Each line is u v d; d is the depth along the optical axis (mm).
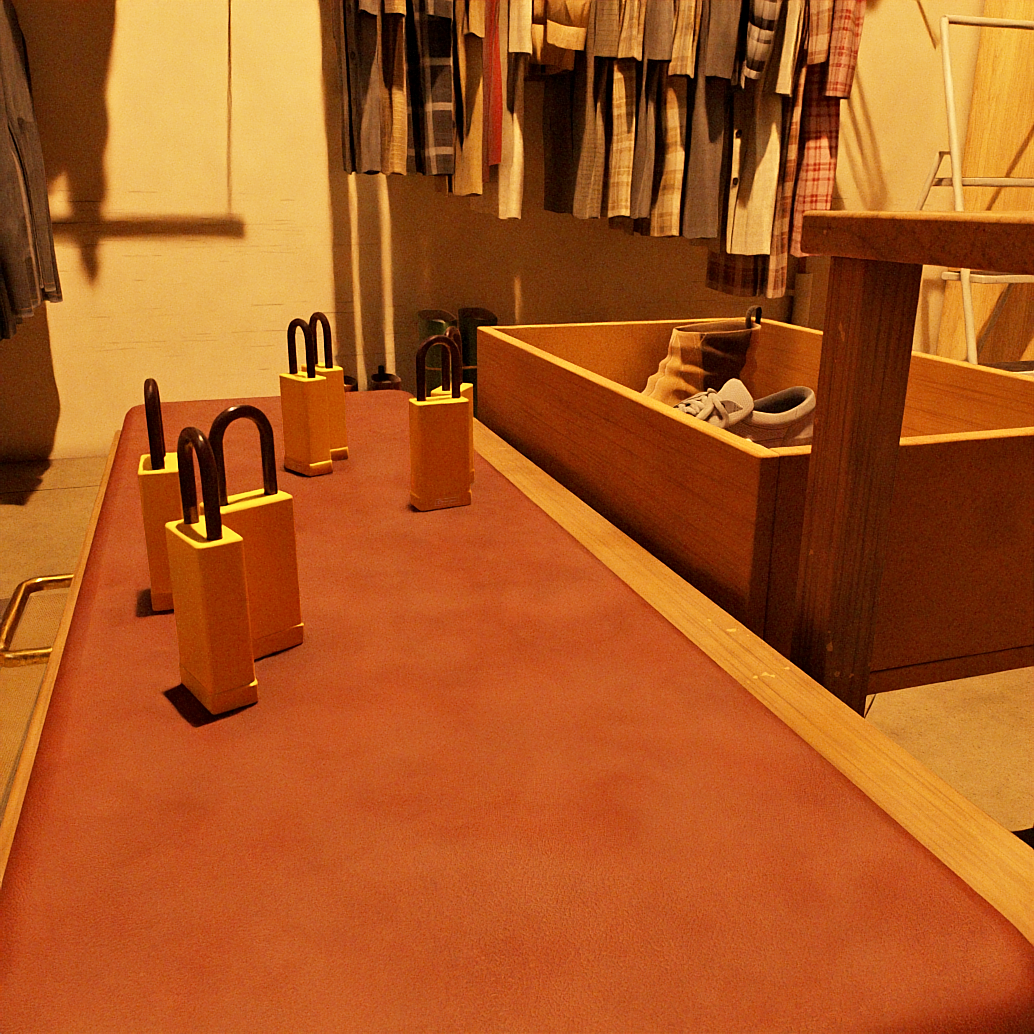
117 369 2536
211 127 2437
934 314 3289
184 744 391
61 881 312
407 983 273
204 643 403
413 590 544
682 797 358
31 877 315
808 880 315
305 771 373
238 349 2616
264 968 278
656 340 1200
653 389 1153
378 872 318
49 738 398
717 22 2137
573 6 2027
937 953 285
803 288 3035
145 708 418
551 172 2464
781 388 1185
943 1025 266
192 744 391
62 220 2395
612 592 543
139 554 596
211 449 389
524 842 333
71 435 2548
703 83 2265
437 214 2675
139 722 407
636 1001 267
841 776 374
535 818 346
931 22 2967
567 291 2858
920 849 332
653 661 463
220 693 410
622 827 341
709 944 288
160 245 2481
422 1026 259
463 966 279
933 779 429
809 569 561
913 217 438
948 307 3261
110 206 2419
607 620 507
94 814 346
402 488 733
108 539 621
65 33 2283
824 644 554
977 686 1393
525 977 275
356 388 2563
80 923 295
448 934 291
